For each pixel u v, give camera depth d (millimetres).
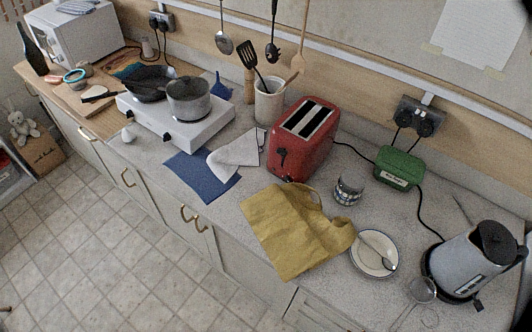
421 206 866
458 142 825
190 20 1214
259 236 794
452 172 915
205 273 1589
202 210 854
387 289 697
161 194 1201
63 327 1350
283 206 837
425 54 742
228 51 1125
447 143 851
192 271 1595
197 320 1420
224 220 832
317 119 917
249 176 943
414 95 827
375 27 783
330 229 788
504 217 830
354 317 654
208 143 1045
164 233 1752
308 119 853
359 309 667
